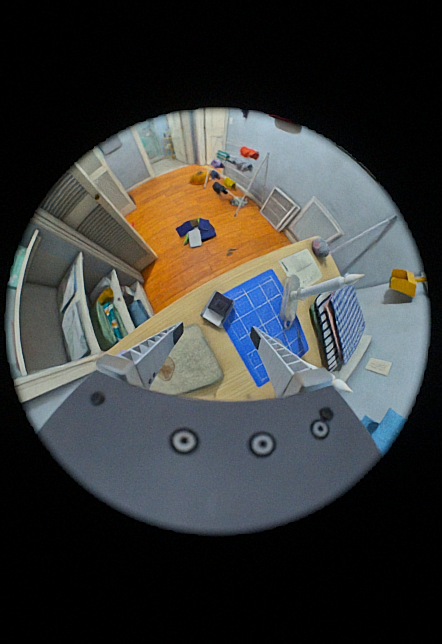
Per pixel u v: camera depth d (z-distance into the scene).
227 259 1.213
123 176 0.692
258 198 1.108
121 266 0.781
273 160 0.419
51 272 0.213
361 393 0.160
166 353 0.100
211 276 1.211
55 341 0.265
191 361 0.264
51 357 0.207
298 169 0.349
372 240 0.264
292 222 0.986
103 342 0.503
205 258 1.207
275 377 0.074
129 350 0.068
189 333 0.273
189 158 0.959
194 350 0.269
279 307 0.319
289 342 0.321
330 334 0.286
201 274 1.208
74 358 0.314
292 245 0.322
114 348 0.310
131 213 1.160
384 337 0.186
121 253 0.769
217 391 0.320
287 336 0.321
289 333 0.321
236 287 0.315
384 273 0.285
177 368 0.269
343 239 0.552
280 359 0.071
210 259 1.209
